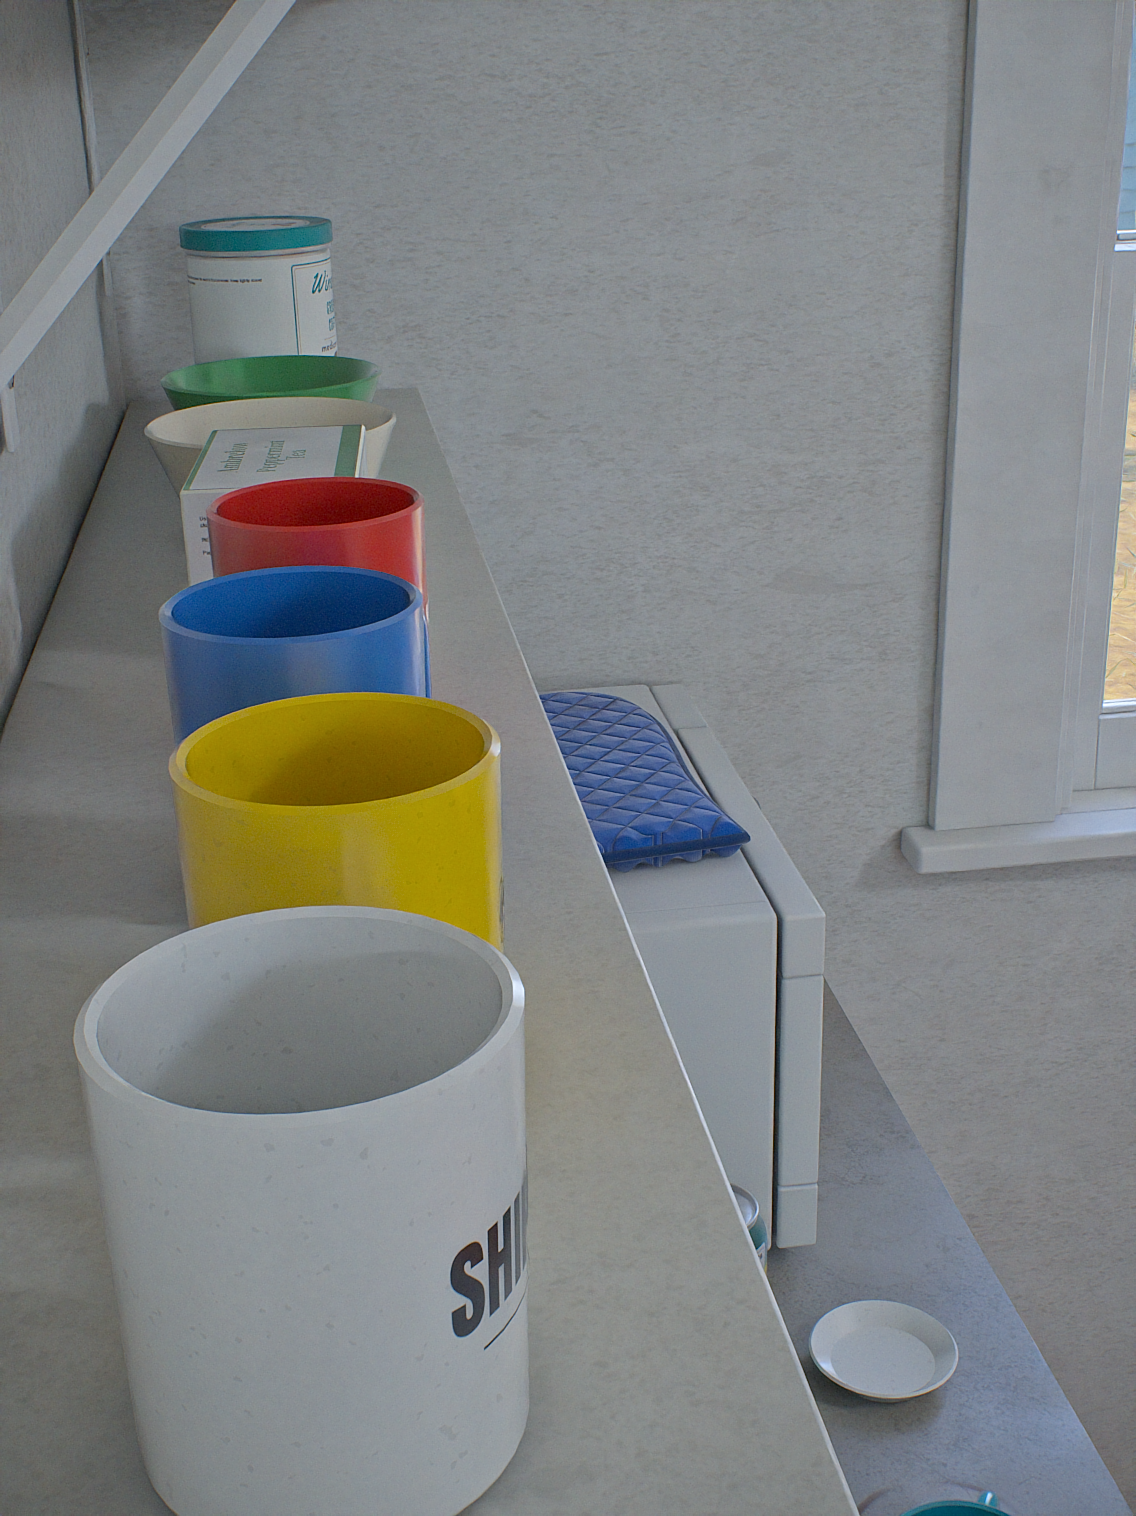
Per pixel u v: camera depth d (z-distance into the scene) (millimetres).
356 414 1066
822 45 1415
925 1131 1783
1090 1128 1809
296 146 1388
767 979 1161
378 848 434
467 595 922
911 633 1598
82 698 794
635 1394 385
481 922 463
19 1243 438
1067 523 1561
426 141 1400
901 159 1454
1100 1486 1051
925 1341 1161
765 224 1457
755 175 1443
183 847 456
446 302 1444
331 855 432
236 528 677
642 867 1215
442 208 1419
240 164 1387
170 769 456
